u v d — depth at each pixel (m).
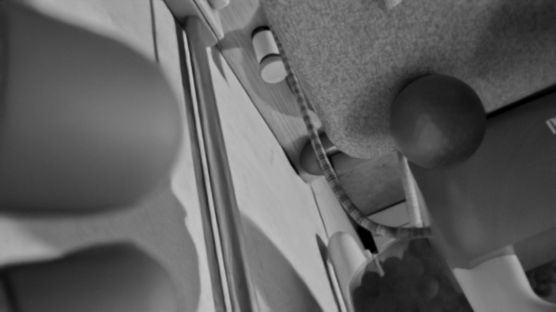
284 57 0.443
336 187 0.350
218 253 0.383
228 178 0.408
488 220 0.252
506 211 0.251
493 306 0.255
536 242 0.263
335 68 0.209
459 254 0.258
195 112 0.483
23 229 0.186
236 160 0.562
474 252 0.257
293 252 0.652
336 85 0.217
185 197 0.366
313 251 0.805
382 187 1.968
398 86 0.226
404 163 1.060
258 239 0.512
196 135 0.456
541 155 0.253
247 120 0.726
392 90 0.227
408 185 1.028
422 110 0.200
